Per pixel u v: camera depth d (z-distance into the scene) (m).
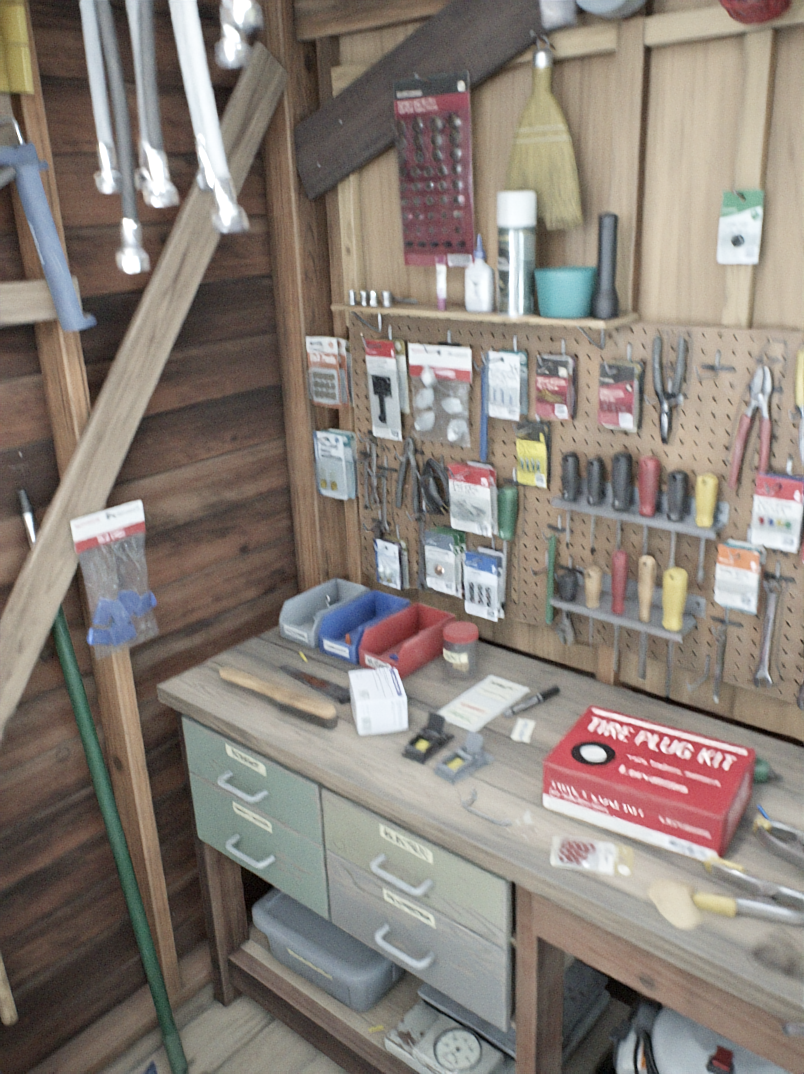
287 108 1.881
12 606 1.608
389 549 2.007
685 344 1.476
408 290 1.900
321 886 1.698
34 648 1.655
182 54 0.910
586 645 1.867
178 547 2.000
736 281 1.441
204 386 1.966
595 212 1.589
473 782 1.514
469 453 1.843
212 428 2.007
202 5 1.785
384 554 2.023
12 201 1.576
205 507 2.032
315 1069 1.986
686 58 1.421
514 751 1.593
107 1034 2.044
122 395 1.692
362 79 1.755
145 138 0.983
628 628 1.718
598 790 1.372
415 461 1.923
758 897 1.220
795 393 1.401
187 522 2.008
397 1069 1.821
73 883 1.958
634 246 1.537
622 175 1.504
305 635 1.985
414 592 2.143
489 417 1.786
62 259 1.470
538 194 1.563
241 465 2.088
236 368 2.023
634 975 1.257
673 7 1.412
